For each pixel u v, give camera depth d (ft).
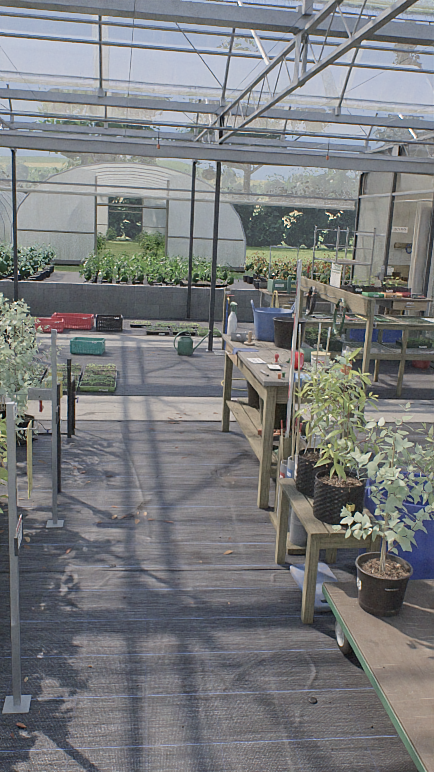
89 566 11.272
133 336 33.426
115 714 7.958
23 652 8.997
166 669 8.799
